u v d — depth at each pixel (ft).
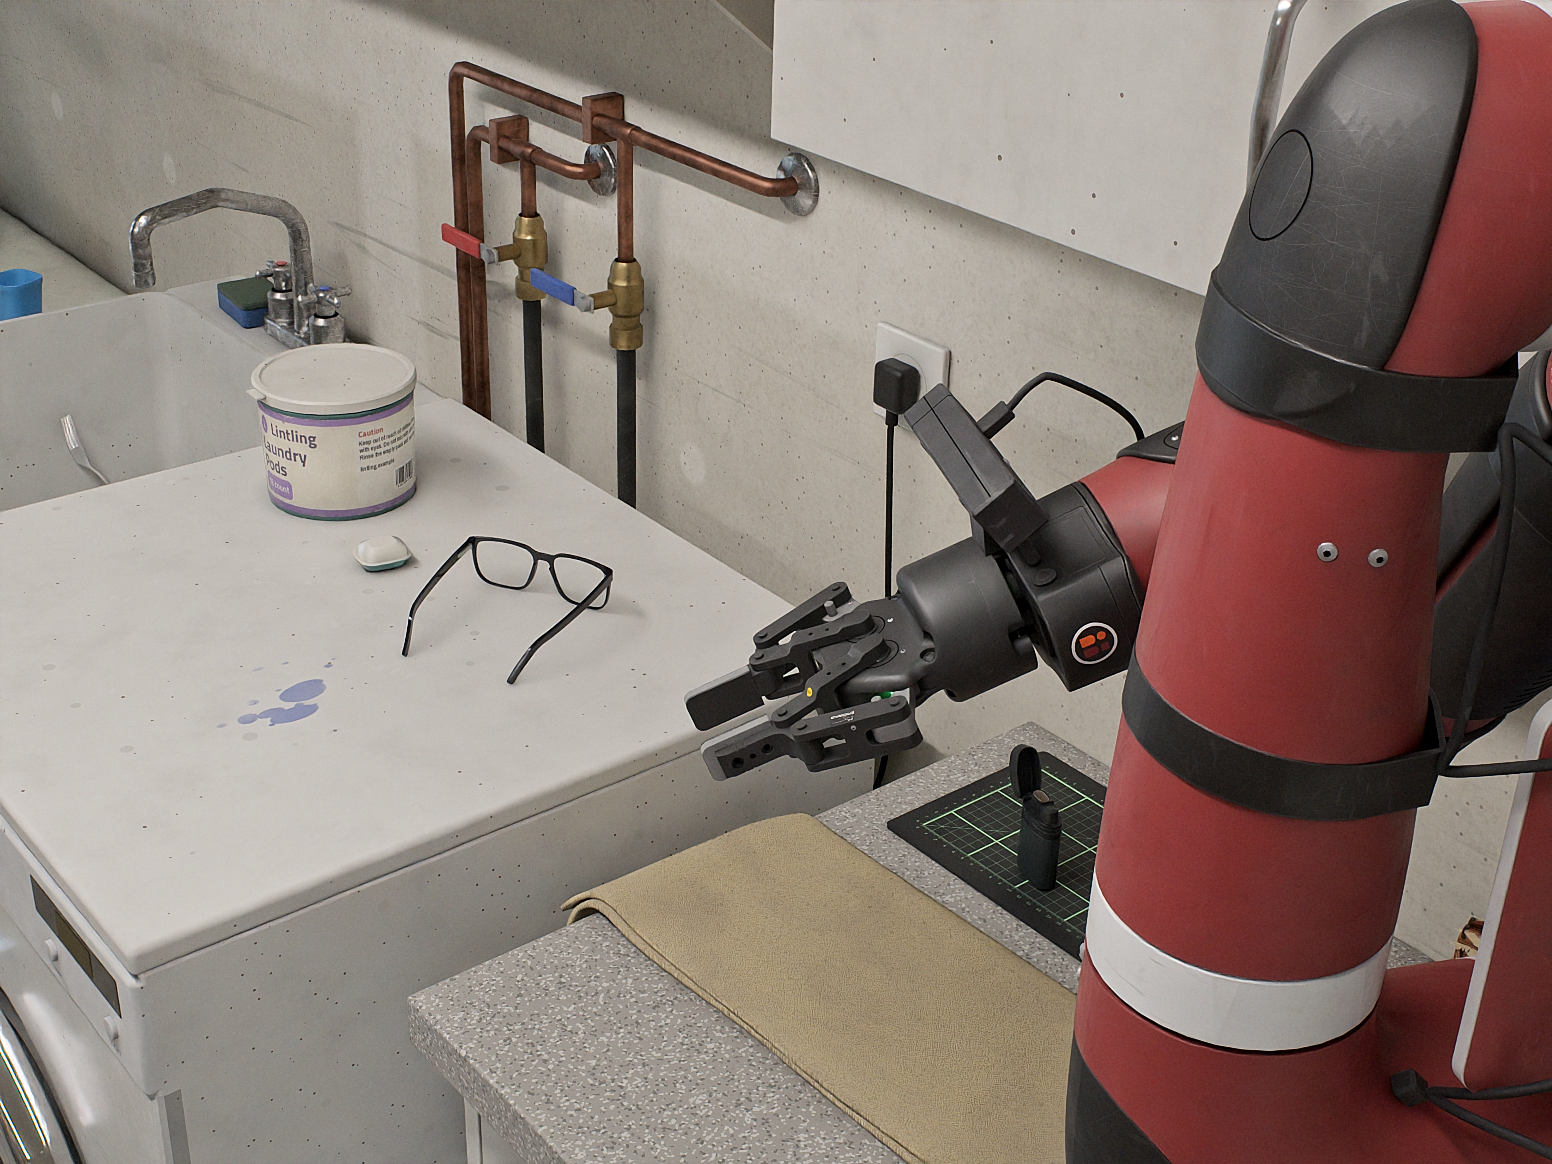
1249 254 1.990
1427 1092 2.409
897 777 6.207
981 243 5.282
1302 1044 2.283
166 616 5.598
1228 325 2.009
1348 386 1.905
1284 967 2.222
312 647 5.471
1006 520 3.082
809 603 3.531
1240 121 3.216
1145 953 2.291
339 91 7.830
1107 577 3.180
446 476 6.458
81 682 5.274
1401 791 2.150
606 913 4.748
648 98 6.258
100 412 8.738
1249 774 2.118
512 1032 4.411
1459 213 1.844
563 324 7.010
